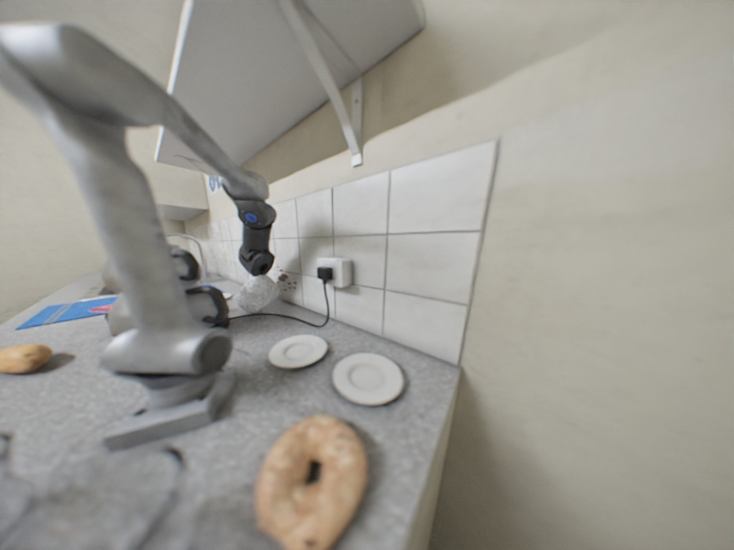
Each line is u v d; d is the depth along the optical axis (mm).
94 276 1168
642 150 167
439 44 246
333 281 415
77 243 1272
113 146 164
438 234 286
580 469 237
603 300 198
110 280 306
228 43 269
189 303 365
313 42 245
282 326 457
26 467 169
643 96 162
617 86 169
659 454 194
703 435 175
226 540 127
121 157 164
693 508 187
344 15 236
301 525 123
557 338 227
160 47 868
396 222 327
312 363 316
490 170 232
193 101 379
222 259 1080
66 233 1234
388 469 167
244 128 468
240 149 572
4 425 208
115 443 181
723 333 159
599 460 224
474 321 284
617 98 170
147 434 189
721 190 148
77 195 1243
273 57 290
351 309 448
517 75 207
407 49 271
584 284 205
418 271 319
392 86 294
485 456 313
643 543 214
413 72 272
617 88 169
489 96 225
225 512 141
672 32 149
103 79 135
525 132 211
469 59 230
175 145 548
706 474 178
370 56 288
